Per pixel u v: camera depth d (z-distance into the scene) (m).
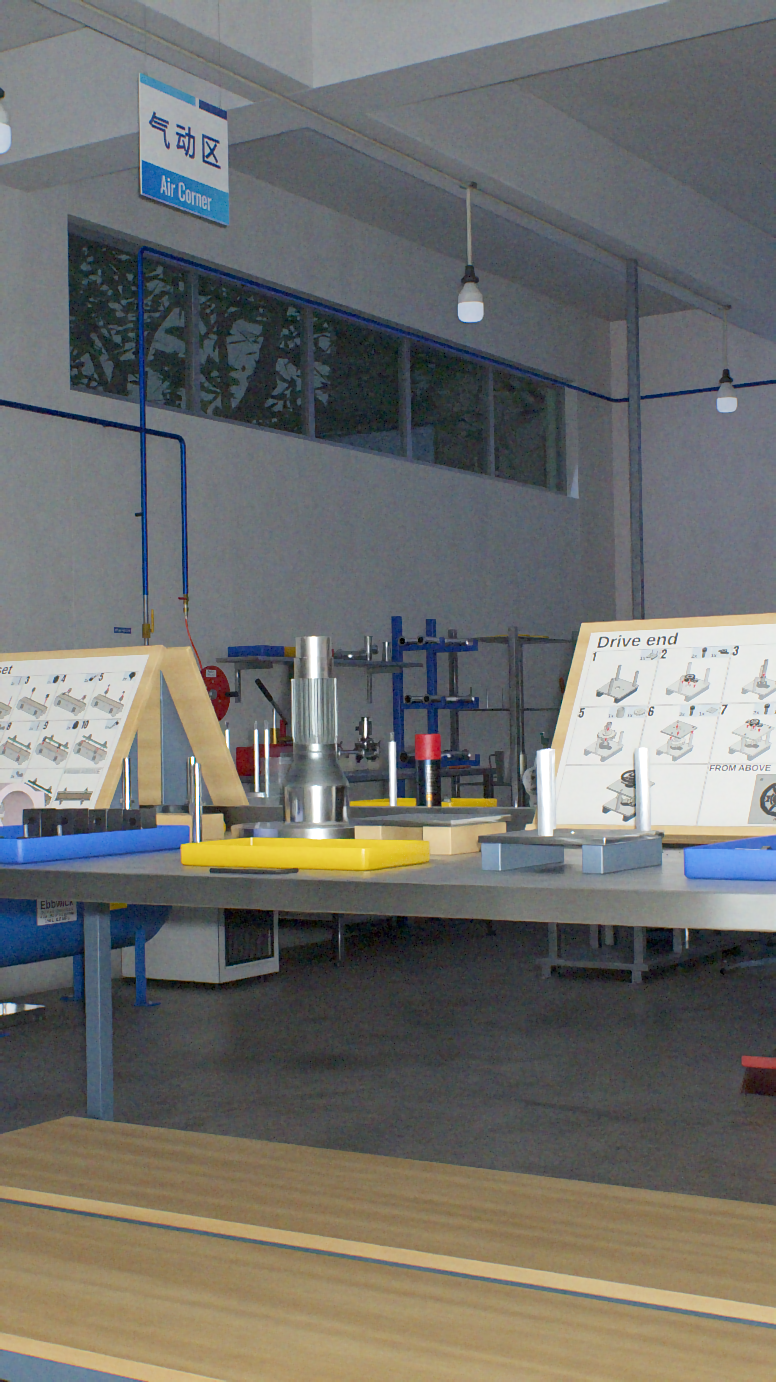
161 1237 2.894
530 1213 2.997
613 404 11.877
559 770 2.450
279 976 7.707
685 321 11.613
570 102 7.720
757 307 9.664
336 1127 4.729
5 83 7.012
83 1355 2.366
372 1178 3.252
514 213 7.813
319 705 2.560
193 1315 2.501
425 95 6.340
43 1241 2.883
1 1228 2.964
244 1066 5.625
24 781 2.953
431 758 3.101
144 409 7.879
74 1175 3.315
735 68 7.356
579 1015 6.509
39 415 7.418
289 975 7.733
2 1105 5.092
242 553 8.532
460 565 10.208
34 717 3.021
